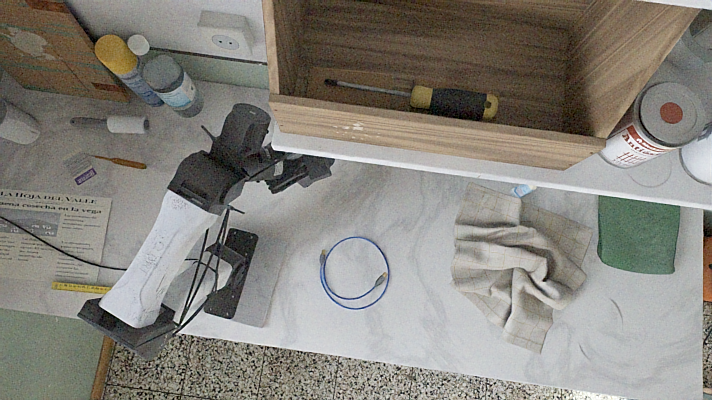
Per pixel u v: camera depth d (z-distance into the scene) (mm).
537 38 634
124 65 922
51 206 1070
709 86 637
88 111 1117
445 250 1065
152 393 1837
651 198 611
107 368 1846
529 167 614
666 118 527
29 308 1034
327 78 590
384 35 633
